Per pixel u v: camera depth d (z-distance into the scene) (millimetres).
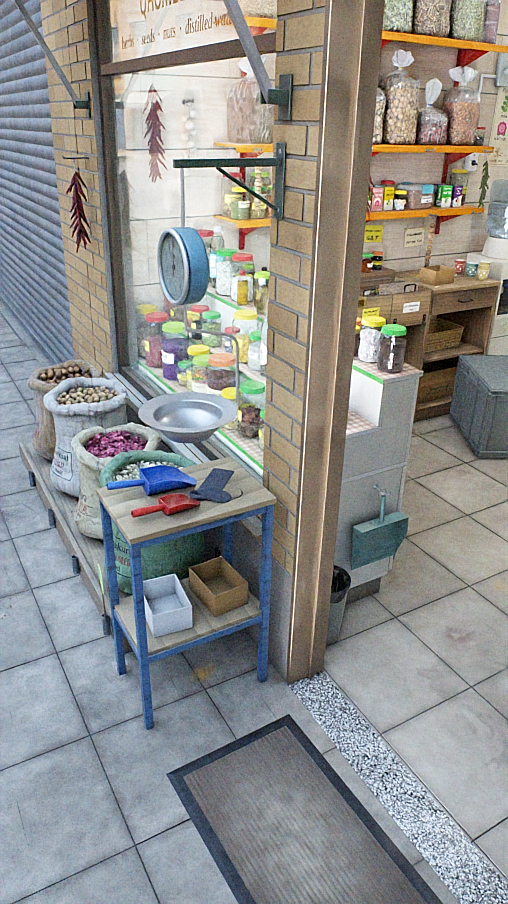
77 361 3214
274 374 1858
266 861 1665
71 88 2713
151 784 1865
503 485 3449
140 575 1767
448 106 3651
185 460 2323
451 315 4363
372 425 2262
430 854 1690
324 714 2102
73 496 2867
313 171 1499
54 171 3833
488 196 4273
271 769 1910
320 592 2069
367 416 2292
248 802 1814
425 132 3590
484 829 1753
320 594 2073
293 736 2016
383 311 3624
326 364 1713
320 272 1585
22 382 4645
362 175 1531
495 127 4062
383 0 1375
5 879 1612
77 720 2062
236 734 2029
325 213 1524
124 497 1877
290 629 2107
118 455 2301
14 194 5048
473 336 4233
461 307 3909
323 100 1411
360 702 2148
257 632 2351
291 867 1652
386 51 3483
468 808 1809
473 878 1633
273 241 1713
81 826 1746
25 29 3780
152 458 2356
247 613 2069
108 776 1885
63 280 4173
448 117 3672
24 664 2268
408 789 1863
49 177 3963
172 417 1840
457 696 2174
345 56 1386
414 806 1815
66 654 2316
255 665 2291
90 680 2212
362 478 2322
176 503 1844
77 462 2774
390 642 2399
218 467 2046
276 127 1591
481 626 2480
